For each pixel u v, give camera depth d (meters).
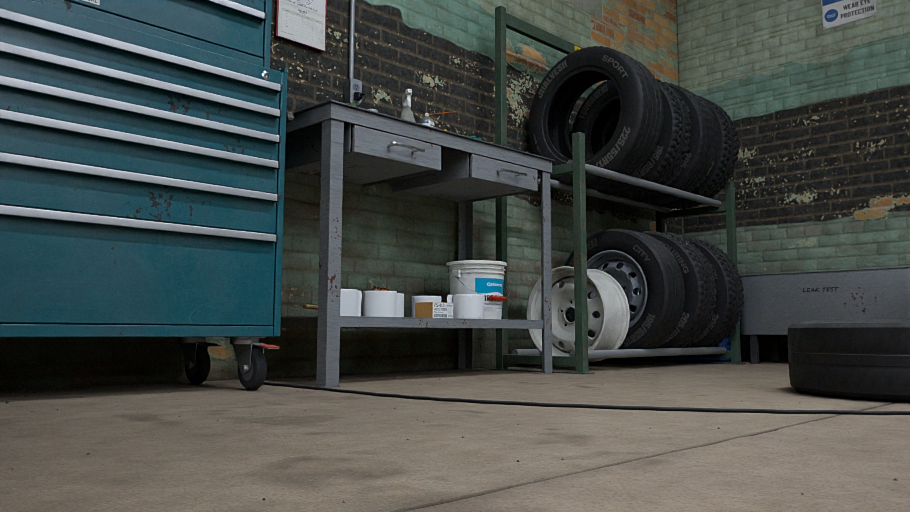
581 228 3.176
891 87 4.283
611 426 1.371
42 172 1.807
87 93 1.894
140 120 1.986
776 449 1.105
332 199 2.383
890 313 3.767
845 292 3.921
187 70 2.090
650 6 5.016
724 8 5.027
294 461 0.990
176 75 2.066
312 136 2.620
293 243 2.894
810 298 4.041
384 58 3.299
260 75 2.256
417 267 3.343
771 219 4.700
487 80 3.783
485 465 0.965
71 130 1.835
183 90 2.049
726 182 4.181
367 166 2.702
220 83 2.160
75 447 1.104
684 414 1.578
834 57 4.509
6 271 1.737
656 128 3.524
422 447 1.114
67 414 1.542
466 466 0.957
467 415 1.546
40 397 1.936
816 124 4.556
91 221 1.853
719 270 3.989
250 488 0.819
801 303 4.071
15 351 2.191
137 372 2.436
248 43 2.256
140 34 2.003
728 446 1.133
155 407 1.689
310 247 2.948
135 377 2.430
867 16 4.393
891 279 3.776
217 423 1.398
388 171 2.785
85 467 0.942
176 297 2.021
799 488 0.828
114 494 0.787
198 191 2.088
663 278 3.520
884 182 4.269
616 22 4.692
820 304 4.003
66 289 1.826
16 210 1.736
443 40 3.569
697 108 3.893
